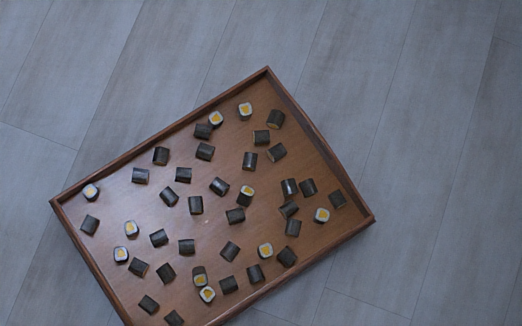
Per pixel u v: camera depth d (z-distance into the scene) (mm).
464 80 1530
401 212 1464
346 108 1516
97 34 1557
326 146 1408
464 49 1547
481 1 1574
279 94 1486
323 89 1526
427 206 1467
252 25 1560
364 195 1473
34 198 1475
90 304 1425
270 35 1554
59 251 1450
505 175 1481
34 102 1522
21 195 1476
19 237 1457
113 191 1450
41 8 1572
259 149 1469
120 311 1387
